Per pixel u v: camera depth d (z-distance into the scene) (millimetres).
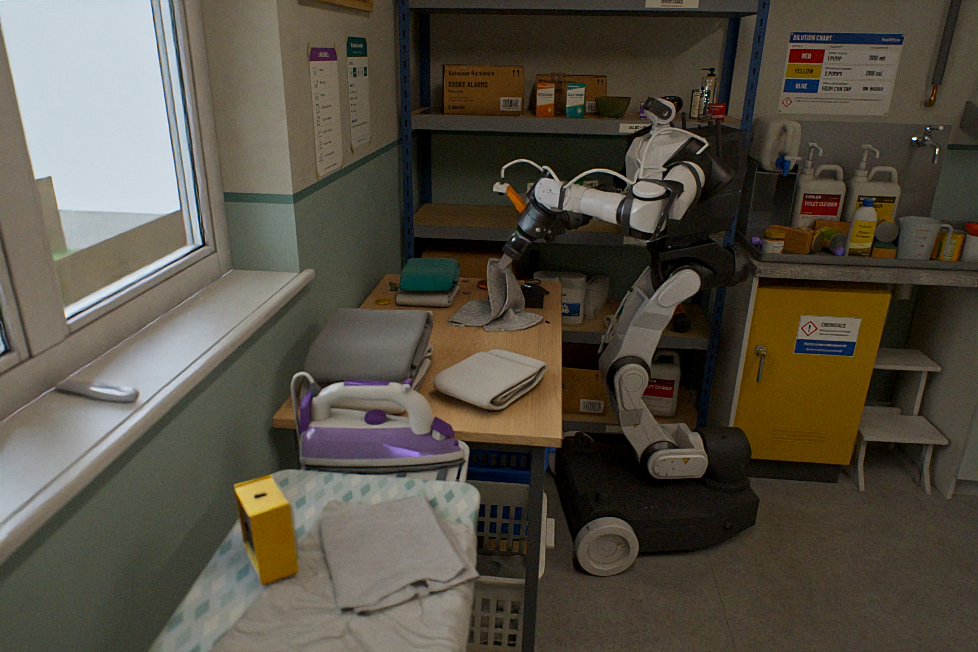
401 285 2012
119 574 955
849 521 2474
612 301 3008
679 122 2356
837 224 2576
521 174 2888
